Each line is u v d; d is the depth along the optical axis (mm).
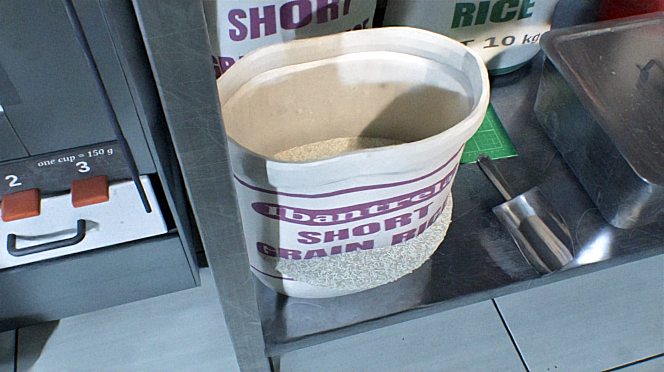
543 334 1001
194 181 480
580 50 917
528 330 1005
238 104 682
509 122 1024
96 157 712
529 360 972
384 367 962
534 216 888
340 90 757
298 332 783
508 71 1085
